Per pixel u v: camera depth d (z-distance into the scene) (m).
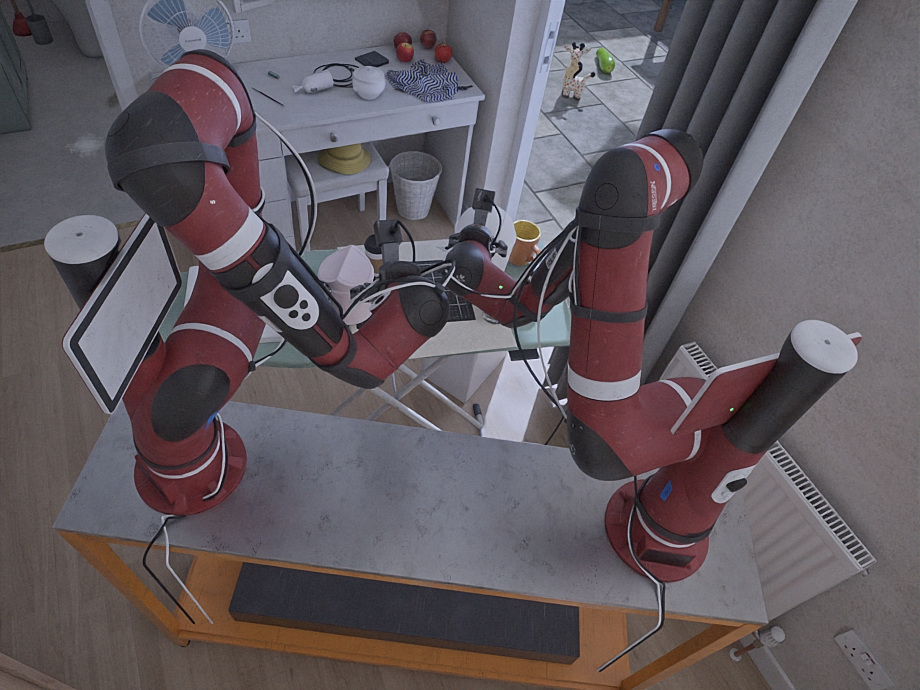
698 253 1.562
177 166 0.660
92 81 3.611
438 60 2.656
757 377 0.828
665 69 1.459
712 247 1.553
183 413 0.937
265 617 1.704
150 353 0.914
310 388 2.457
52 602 1.878
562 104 3.998
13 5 3.742
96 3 2.141
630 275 0.813
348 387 2.479
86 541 1.185
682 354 1.796
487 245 1.254
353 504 1.214
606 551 1.208
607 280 0.822
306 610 1.711
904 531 1.393
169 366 0.938
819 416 1.523
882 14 1.148
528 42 2.389
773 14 1.173
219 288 1.007
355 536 1.175
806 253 1.436
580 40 4.595
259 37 2.478
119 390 0.850
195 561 1.870
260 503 1.195
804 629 1.761
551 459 1.322
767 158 1.356
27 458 2.152
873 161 1.238
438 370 2.443
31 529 2.005
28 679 1.256
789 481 1.557
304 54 2.608
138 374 0.919
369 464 1.270
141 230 0.844
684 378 1.027
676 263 1.708
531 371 1.001
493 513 1.233
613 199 0.785
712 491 1.009
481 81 2.633
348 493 1.227
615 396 0.892
